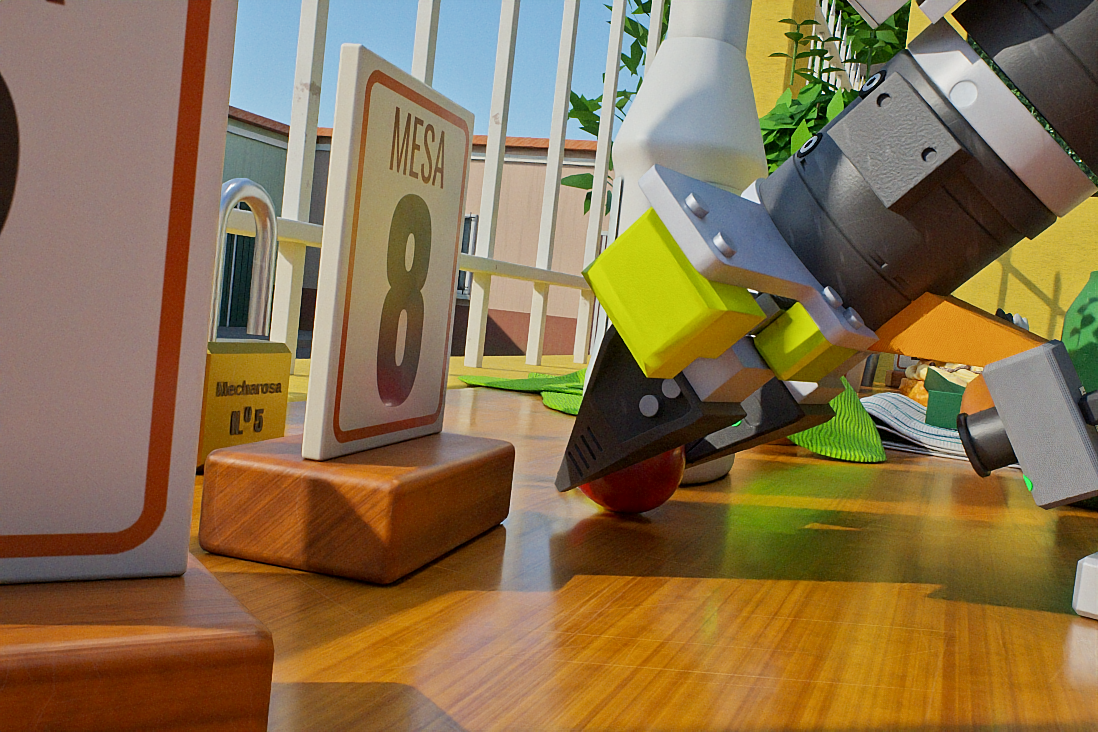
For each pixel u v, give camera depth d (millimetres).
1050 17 230
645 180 224
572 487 303
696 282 217
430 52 754
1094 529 383
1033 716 176
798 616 222
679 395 264
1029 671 201
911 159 237
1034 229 252
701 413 255
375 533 209
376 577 209
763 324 259
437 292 268
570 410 589
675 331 218
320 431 217
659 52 391
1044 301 3633
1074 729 172
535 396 681
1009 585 274
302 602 194
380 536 208
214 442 306
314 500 212
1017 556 315
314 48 626
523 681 166
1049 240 3624
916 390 985
